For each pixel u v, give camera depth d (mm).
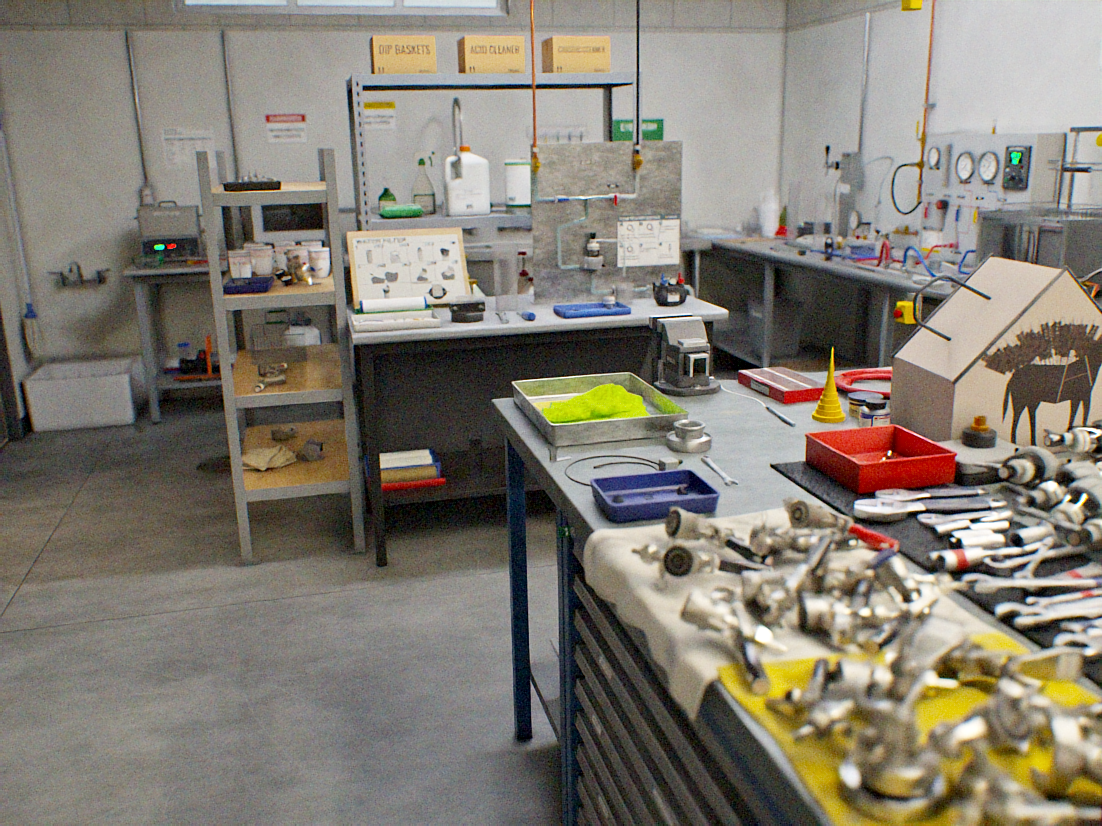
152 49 5757
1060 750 895
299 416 5819
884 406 2026
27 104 5674
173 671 2998
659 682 1520
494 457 4162
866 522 1578
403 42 3960
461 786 2432
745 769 1138
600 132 6522
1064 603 1269
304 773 2496
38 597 3518
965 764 912
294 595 3491
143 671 3002
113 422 5691
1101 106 4110
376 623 3274
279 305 3533
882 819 893
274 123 6022
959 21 4930
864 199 5901
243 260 3823
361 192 3955
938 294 4086
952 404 1867
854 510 1604
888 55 5538
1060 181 4369
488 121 6329
